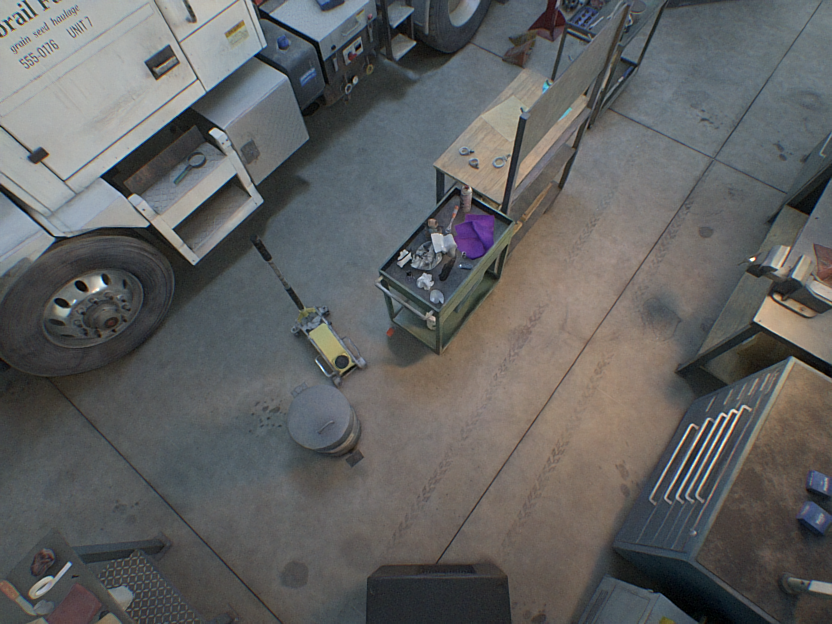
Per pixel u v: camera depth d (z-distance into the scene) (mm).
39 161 2222
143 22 2252
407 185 3781
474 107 4095
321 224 3661
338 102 4186
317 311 3184
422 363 3168
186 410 3103
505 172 2690
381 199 3735
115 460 2990
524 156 2366
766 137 3829
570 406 3011
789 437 1928
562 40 3389
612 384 3057
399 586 2144
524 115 2034
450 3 4212
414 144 3952
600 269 3401
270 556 2730
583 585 2607
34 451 3034
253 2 2733
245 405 3100
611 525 2723
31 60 1989
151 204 2724
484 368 3136
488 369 3132
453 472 2877
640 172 3738
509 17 4554
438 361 3169
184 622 2354
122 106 2394
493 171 2697
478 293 3189
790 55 4193
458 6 4213
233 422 3058
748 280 3075
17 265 2241
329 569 2690
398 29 4253
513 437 2947
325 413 2556
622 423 2954
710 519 1821
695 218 3544
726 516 1820
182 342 3303
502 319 3274
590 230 3539
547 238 3526
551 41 4393
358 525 2778
